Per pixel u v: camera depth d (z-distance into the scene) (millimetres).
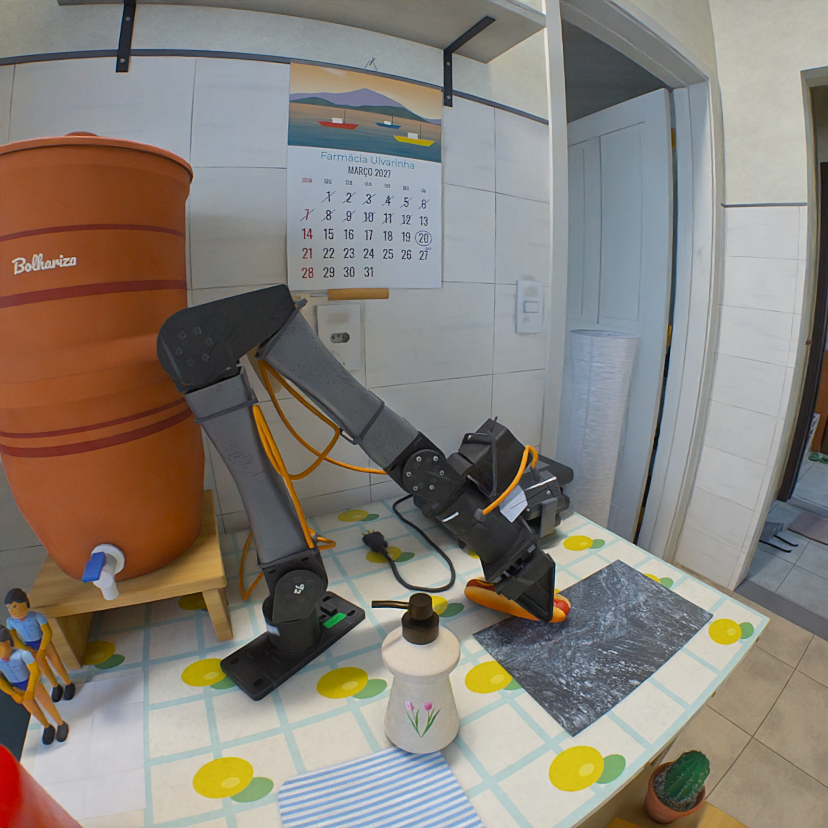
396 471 428
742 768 753
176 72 483
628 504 1810
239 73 531
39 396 290
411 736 316
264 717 358
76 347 307
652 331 1592
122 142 285
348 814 263
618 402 1227
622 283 1704
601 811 456
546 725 354
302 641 436
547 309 970
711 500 1582
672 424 1595
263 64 544
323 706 380
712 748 841
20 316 274
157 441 389
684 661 408
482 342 900
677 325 1520
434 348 846
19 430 298
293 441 749
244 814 252
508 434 475
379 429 406
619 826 403
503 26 583
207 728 333
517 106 794
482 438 488
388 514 795
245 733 336
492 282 875
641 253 1583
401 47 641
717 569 1560
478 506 476
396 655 311
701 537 1633
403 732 319
